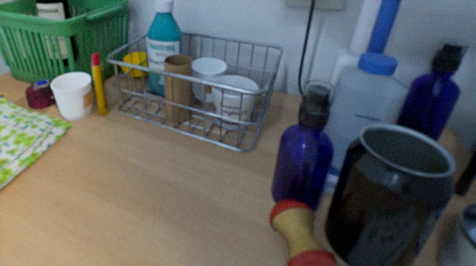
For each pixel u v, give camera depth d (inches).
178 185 12.87
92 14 18.61
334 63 13.82
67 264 9.86
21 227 11.17
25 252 10.28
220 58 21.76
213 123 16.80
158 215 11.51
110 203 12.08
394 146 9.54
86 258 10.03
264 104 14.78
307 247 8.89
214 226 11.02
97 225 11.17
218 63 19.42
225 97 15.08
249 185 12.78
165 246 10.35
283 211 10.02
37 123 16.37
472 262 8.23
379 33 11.35
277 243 10.36
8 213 11.76
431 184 7.37
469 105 15.41
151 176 13.39
